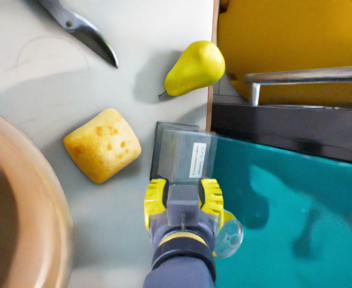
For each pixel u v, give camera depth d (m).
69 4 0.293
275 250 0.402
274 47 1.281
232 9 1.455
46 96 0.295
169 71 0.380
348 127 0.306
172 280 0.144
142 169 0.381
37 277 0.231
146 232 0.403
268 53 1.325
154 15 0.353
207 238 0.195
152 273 0.155
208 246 0.192
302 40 1.153
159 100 0.379
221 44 1.565
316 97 1.345
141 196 0.388
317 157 0.343
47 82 0.293
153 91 0.371
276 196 0.396
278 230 0.396
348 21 0.983
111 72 0.333
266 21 1.271
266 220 0.414
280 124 0.384
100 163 0.305
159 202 0.241
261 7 1.286
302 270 0.365
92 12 0.308
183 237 0.175
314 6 1.069
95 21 0.312
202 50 0.340
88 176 0.317
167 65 0.377
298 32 1.154
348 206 0.310
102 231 0.361
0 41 0.263
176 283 0.141
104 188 0.352
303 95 1.386
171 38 0.374
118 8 0.324
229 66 1.596
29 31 0.276
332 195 0.325
